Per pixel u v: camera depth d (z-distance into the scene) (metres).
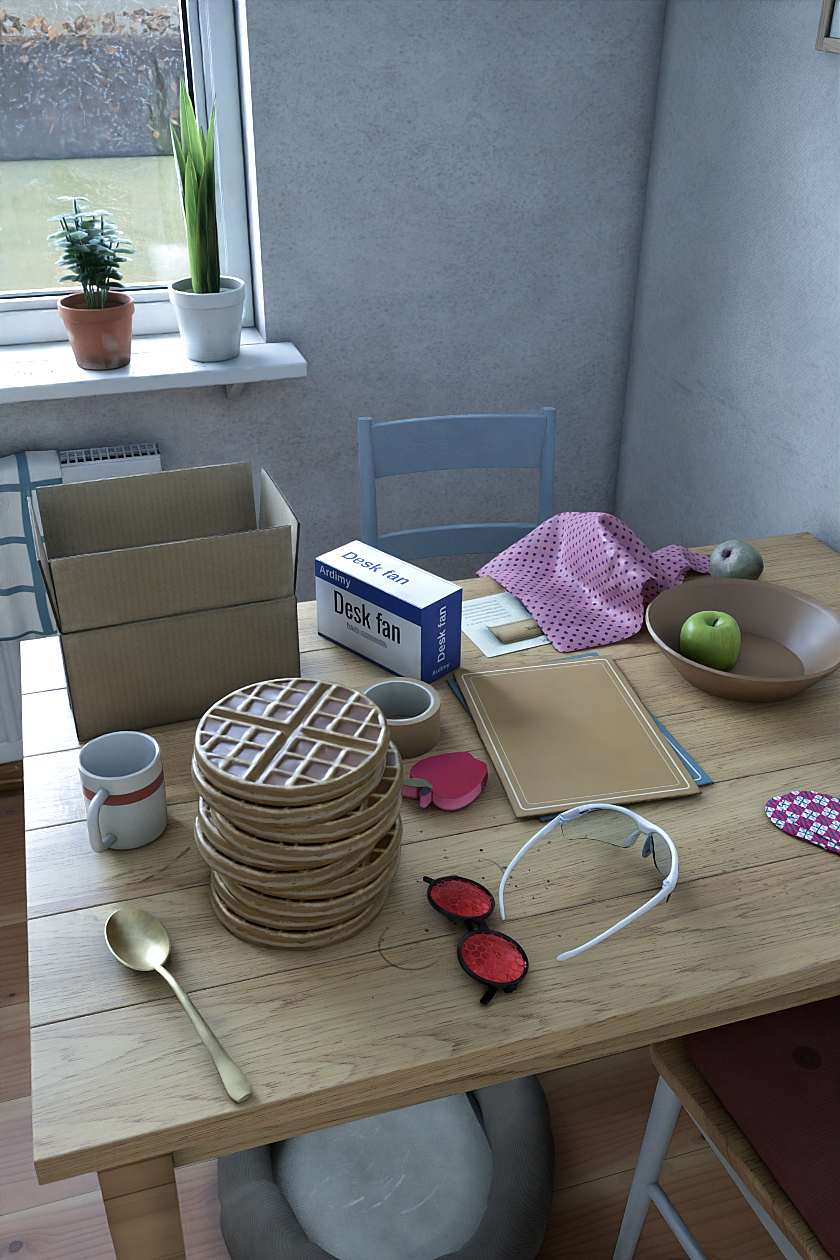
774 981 1.059
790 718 1.405
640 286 2.311
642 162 2.203
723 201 1.987
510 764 1.306
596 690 1.437
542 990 1.037
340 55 1.955
